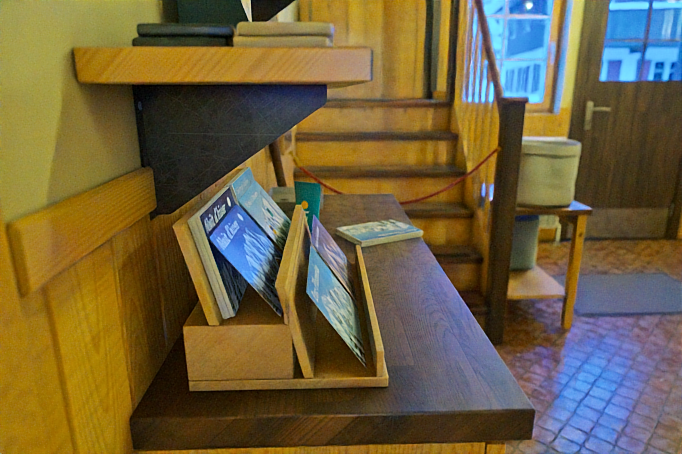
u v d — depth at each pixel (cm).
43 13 31.8
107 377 39.7
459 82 288.0
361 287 66.8
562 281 303.6
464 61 273.8
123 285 43.0
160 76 35.9
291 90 47.8
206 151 49.1
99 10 39.7
